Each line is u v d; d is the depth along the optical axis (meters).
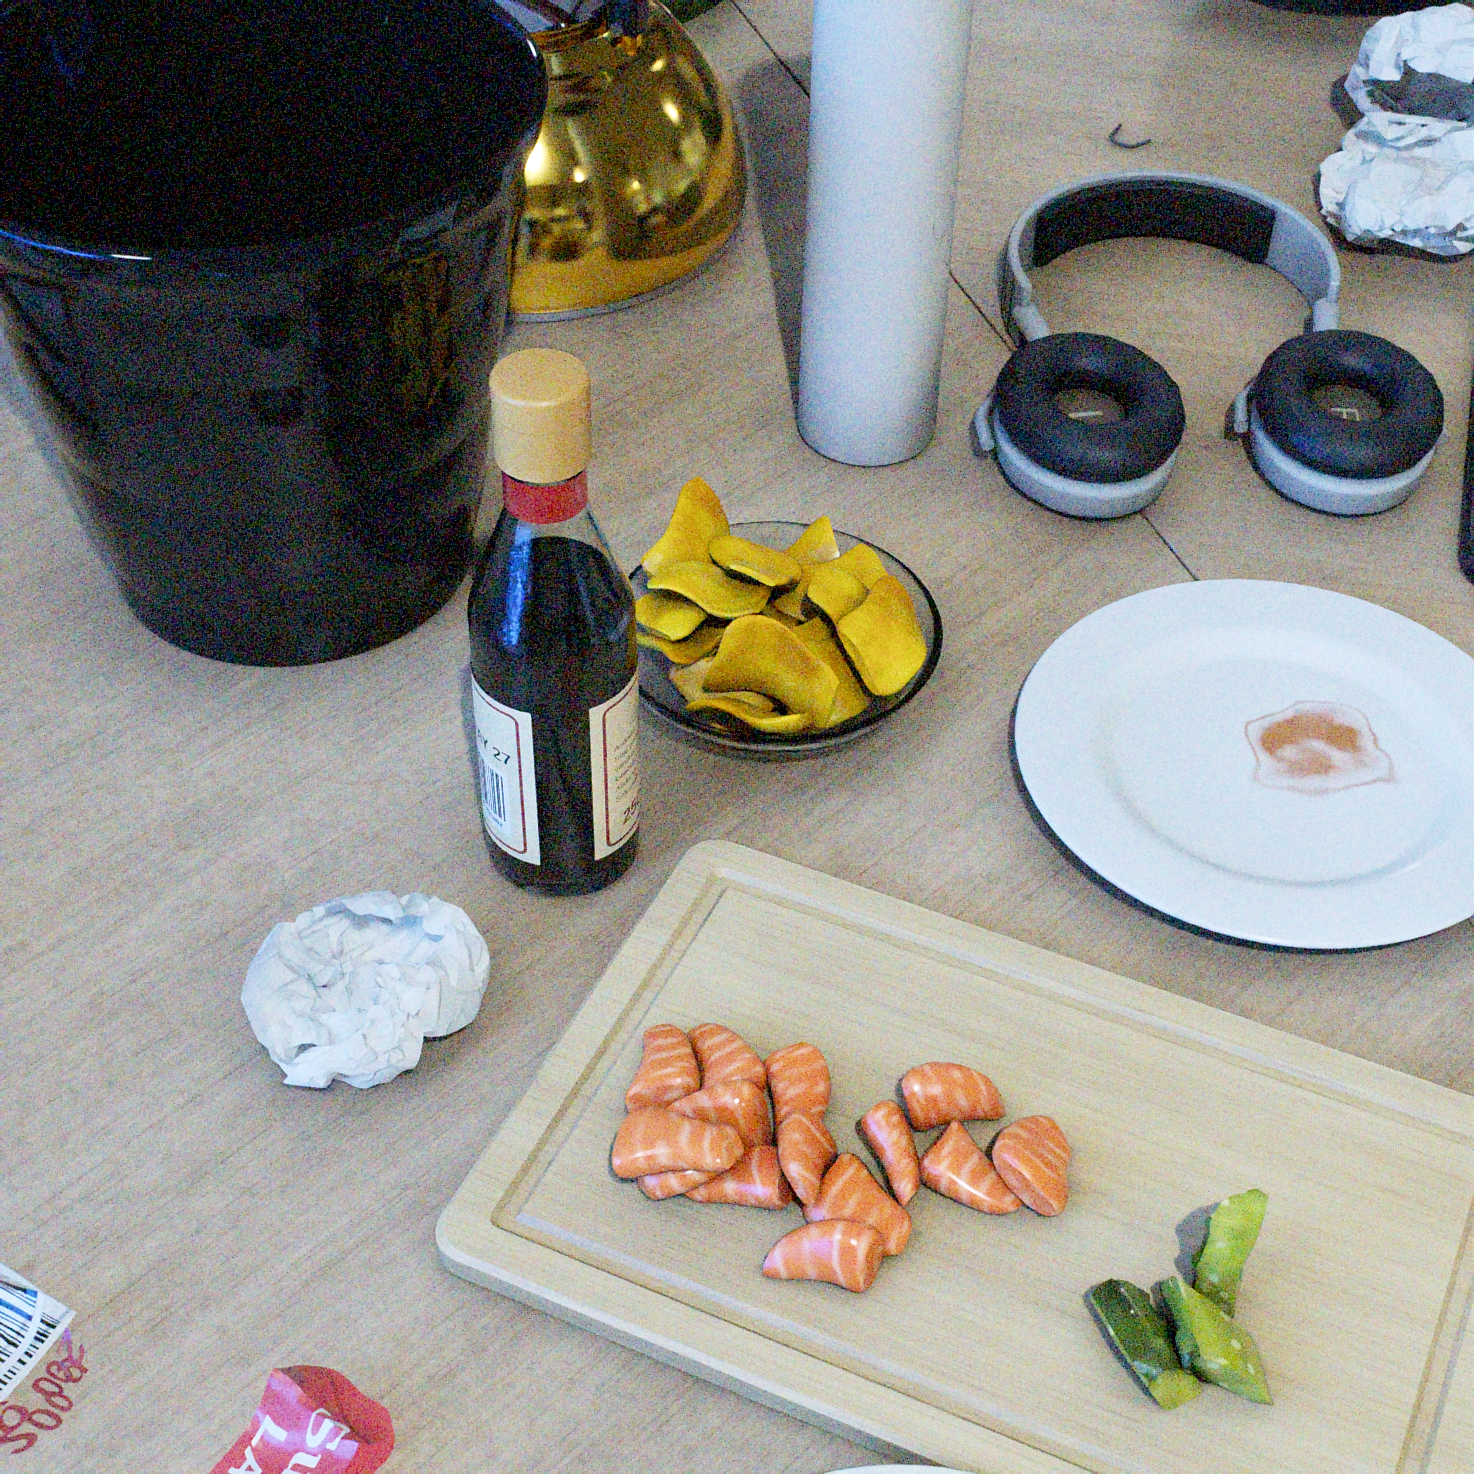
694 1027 0.757
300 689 0.888
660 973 0.776
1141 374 0.973
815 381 0.975
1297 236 1.083
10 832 0.832
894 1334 0.676
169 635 0.900
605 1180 0.714
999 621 0.922
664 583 0.867
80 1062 0.759
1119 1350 0.674
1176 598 0.909
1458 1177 0.719
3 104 0.854
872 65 0.866
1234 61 1.253
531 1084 0.740
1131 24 1.282
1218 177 1.104
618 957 0.778
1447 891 0.800
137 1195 0.722
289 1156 0.733
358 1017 0.742
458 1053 0.763
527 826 0.788
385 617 0.896
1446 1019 0.779
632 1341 0.680
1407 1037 0.774
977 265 1.106
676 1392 0.676
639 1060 0.747
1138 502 0.958
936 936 0.787
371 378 0.797
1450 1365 0.674
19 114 0.862
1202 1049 0.756
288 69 0.906
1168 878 0.803
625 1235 0.699
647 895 0.814
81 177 0.893
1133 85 1.233
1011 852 0.832
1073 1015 0.763
